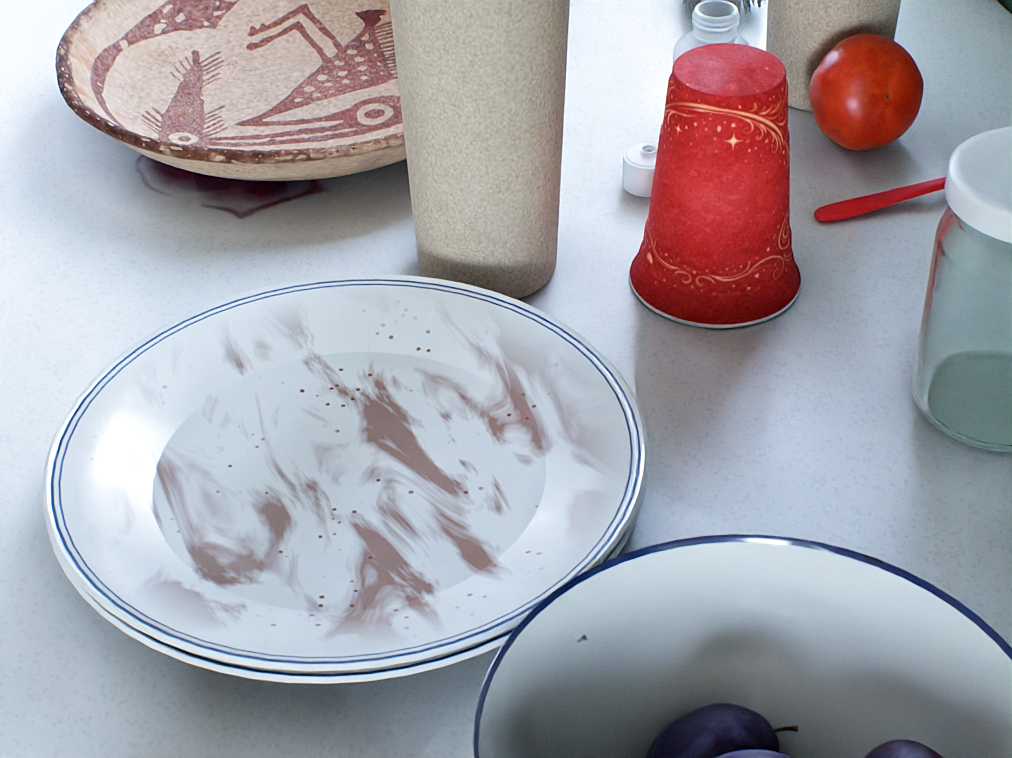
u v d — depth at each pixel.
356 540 0.659
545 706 0.551
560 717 0.556
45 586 0.660
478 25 0.704
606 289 0.807
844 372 0.755
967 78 0.959
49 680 0.622
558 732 0.555
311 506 0.674
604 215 0.856
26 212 0.867
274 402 0.725
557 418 0.704
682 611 0.575
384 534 0.661
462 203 0.762
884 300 0.796
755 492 0.695
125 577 0.629
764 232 0.764
